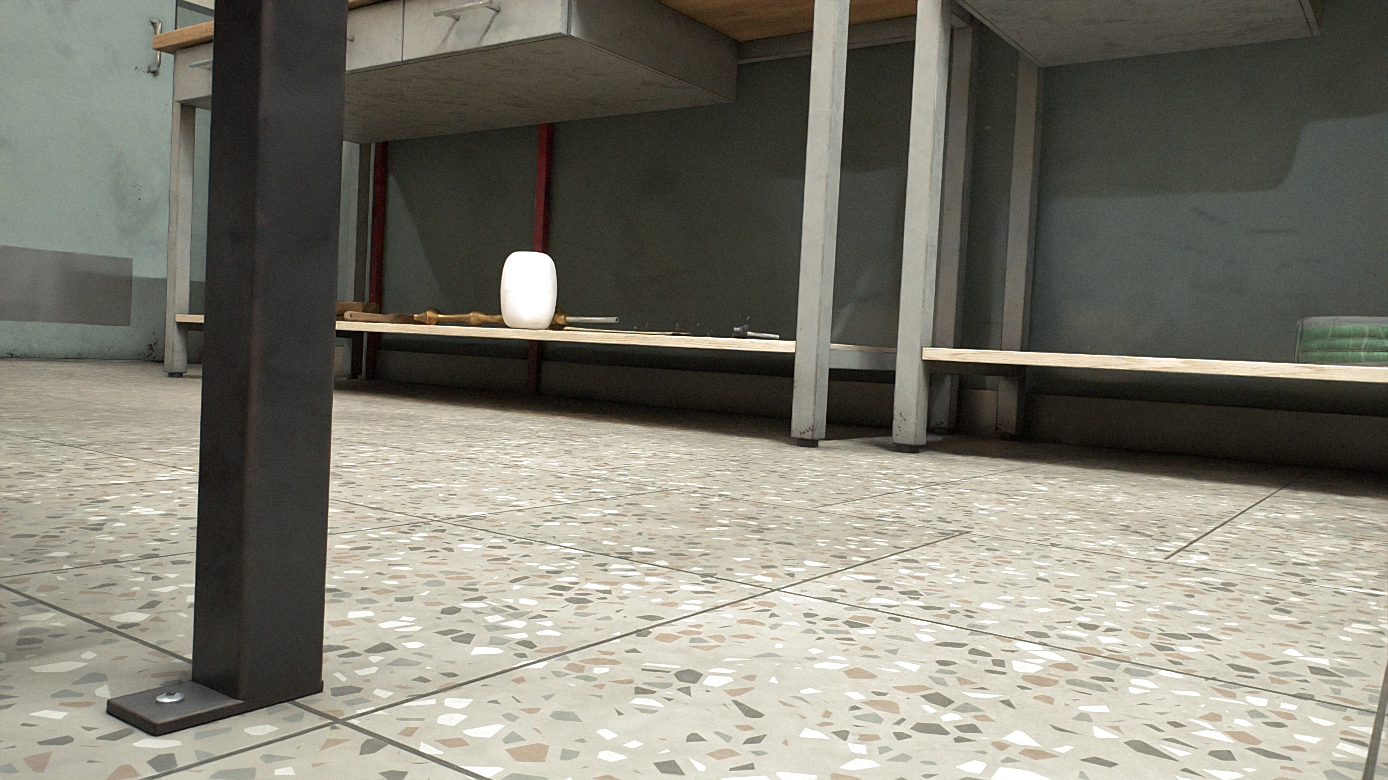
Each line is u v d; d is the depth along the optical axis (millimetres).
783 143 2316
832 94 1562
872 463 1400
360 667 437
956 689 449
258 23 370
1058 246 1970
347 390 2484
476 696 409
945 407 2015
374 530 742
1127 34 1697
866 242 2200
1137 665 500
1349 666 518
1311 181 1732
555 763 348
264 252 373
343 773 331
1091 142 1935
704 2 2048
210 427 388
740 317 2382
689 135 2465
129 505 791
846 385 2213
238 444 377
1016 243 1935
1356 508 1178
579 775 339
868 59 2197
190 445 1200
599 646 485
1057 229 1971
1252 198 1782
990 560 749
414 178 3033
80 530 689
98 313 3357
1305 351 1476
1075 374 1952
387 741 359
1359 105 1693
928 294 1573
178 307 2647
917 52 1567
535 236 2723
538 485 1017
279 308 379
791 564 698
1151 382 1875
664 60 2082
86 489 854
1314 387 1729
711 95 2246
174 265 2636
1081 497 1147
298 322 386
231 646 380
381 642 474
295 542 390
